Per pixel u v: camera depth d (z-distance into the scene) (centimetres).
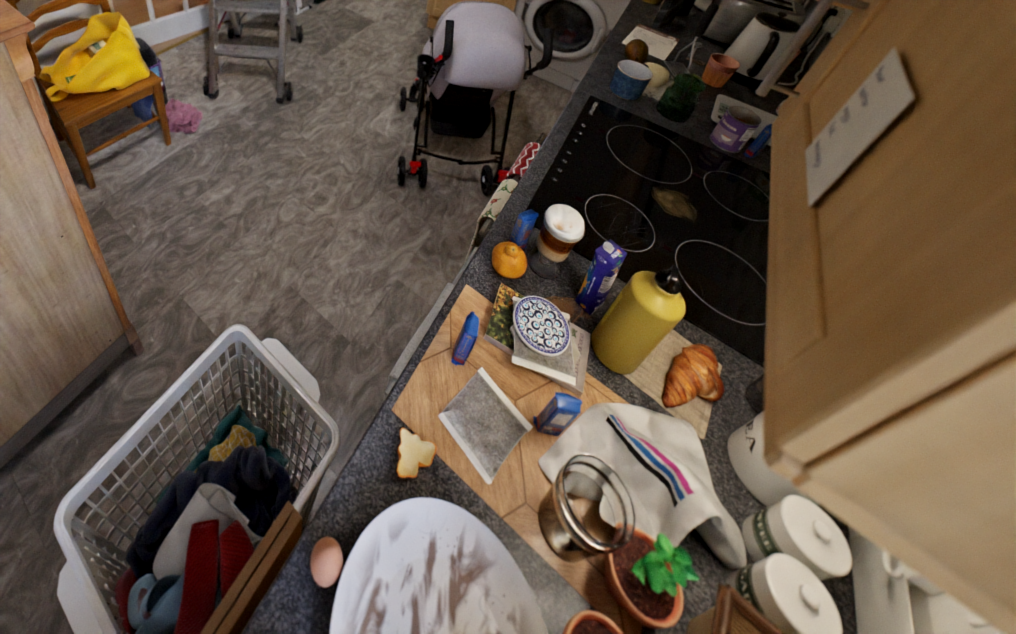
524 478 71.1
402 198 220.3
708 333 90.0
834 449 32.5
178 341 165.0
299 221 207.3
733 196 117.5
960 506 28.4
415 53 319.8
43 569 119.7
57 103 199.4
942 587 31.0
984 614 30.0
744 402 81.0
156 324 169.2
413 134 255.6
